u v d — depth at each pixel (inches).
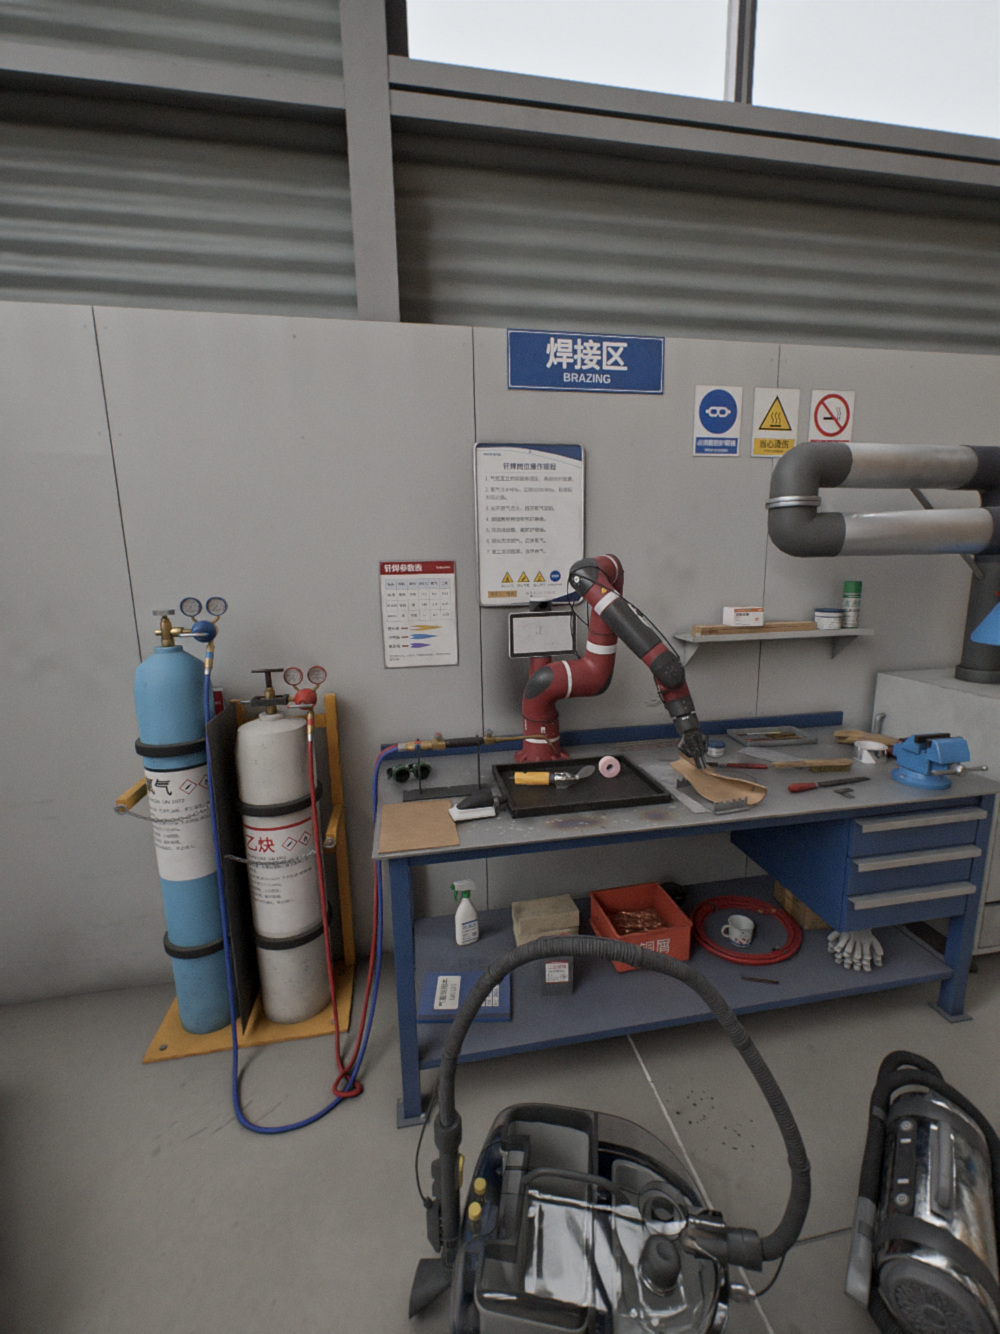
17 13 69.22
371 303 75.66
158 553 75.40
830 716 97.24
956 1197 46.34
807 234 91.45
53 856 79.80
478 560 82.75
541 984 72.58
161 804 69.71
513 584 84.44
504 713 88.14
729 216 89.69
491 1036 66.69
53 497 72.09
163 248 76.15
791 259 91.89
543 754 81.27
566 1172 42.87
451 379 78.16
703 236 89.01
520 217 83.57
